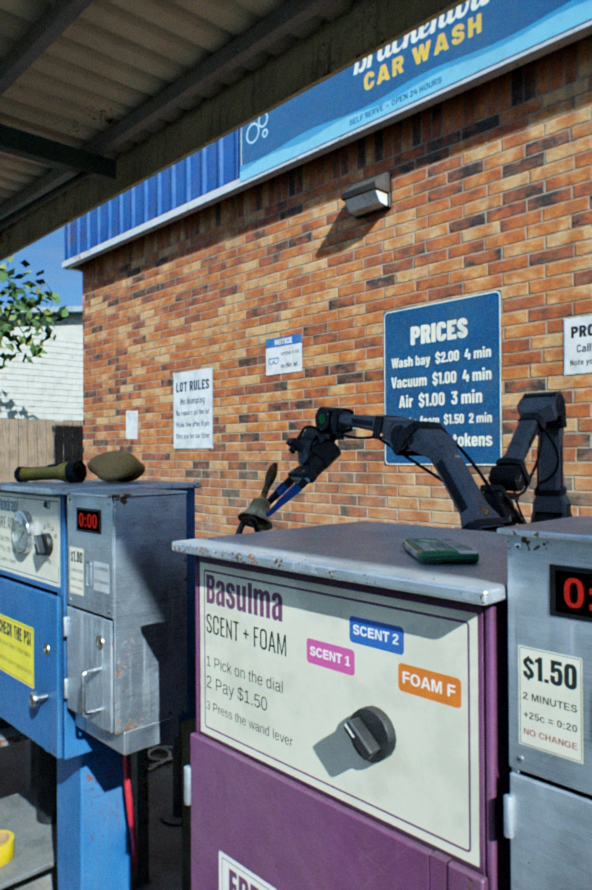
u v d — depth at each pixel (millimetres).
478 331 3985
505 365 3864
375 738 693
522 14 3598
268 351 5330
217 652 908
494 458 3911
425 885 652
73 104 3156
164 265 6404
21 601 1403
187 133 3200
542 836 576
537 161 3724
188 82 2858
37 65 2803
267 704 835
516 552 596
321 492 4919
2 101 3094
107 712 1160
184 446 6164
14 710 1431
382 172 4507
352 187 4544
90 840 1448
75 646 1247
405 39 4153
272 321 5301
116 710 1156
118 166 3668
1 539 1512
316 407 4954
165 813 2254
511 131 3835
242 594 869
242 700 870
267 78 2788
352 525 1124
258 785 829
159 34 2613
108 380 7183
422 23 2243
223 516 5755
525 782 587
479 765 623
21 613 1403
